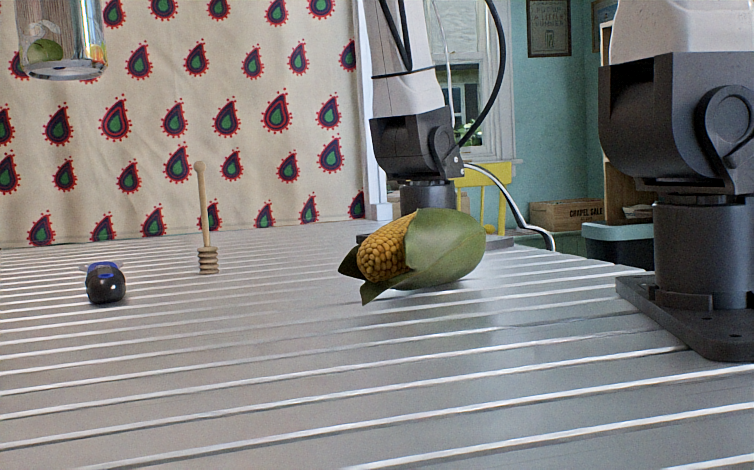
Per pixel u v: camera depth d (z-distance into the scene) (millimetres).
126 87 1242
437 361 429
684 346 434
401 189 919
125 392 408
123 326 574
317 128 1339
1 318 637
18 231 1223
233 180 1290
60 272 896
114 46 1237
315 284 705
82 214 1232
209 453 323
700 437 304
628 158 484
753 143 439
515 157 4781
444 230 630
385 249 593
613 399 352
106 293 657
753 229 461
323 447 314
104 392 410
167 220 1279
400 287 621
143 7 1243
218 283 745
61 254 1083
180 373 437
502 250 853
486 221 4789
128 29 1236
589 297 576
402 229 610
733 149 441
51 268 937
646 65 493
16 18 530
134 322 586
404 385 392
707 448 294
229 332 532
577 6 4840
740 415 325
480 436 316
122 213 1259
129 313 623
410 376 404
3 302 714
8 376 456
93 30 533
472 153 4772
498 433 318
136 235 1261
